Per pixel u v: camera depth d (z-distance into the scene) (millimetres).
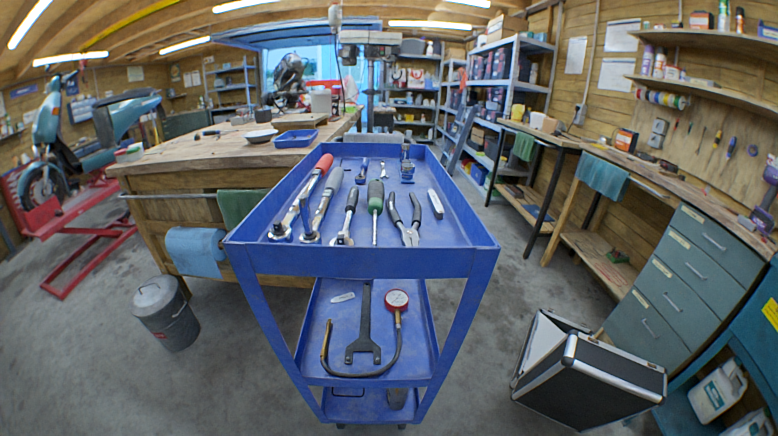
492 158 2487
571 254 1612
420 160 696
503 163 2251
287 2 2265
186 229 745
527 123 1845
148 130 3572
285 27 2667
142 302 706
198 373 777
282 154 684
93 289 979
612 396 382
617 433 543
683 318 502
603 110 1276
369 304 637
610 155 917
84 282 999
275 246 244
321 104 1504
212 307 1106
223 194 699
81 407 395
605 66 1167
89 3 666
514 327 1106
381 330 571
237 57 3864
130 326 864
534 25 1929
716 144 503
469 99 3287
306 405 759
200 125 4014
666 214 860
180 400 650
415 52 3757
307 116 1048
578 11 1266
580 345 458
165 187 753
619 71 1060
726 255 361
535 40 1586
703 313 420
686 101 596
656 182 669
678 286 552
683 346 471
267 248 245
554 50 1650
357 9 2808
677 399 443
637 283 759
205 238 724
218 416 646
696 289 469
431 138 4593
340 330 564
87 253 1256
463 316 311
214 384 755
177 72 3806
